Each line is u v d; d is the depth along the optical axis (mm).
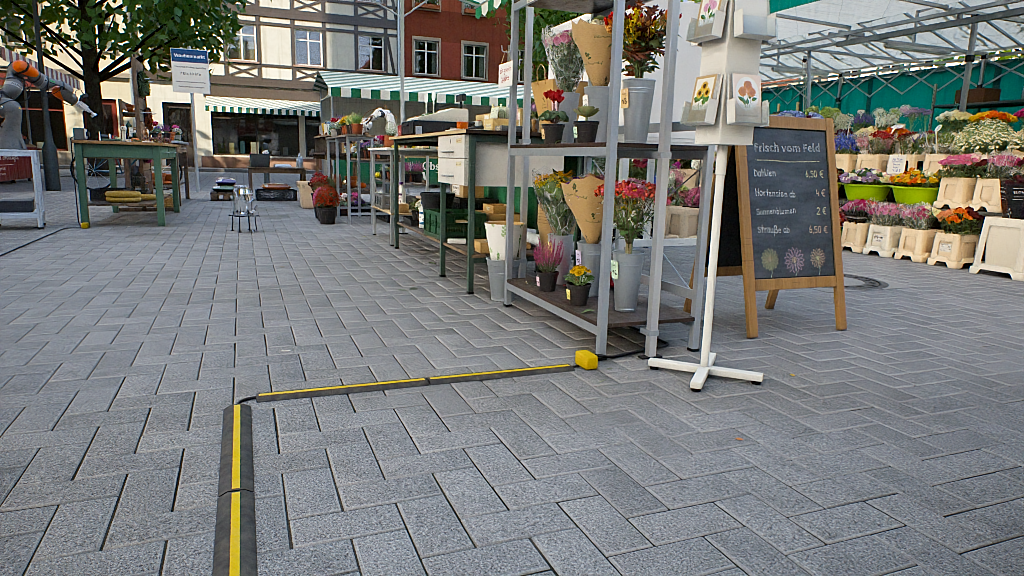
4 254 4584
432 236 4400
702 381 2200
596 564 1239
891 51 10313
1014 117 6291
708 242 3186
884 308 3629
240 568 1178
